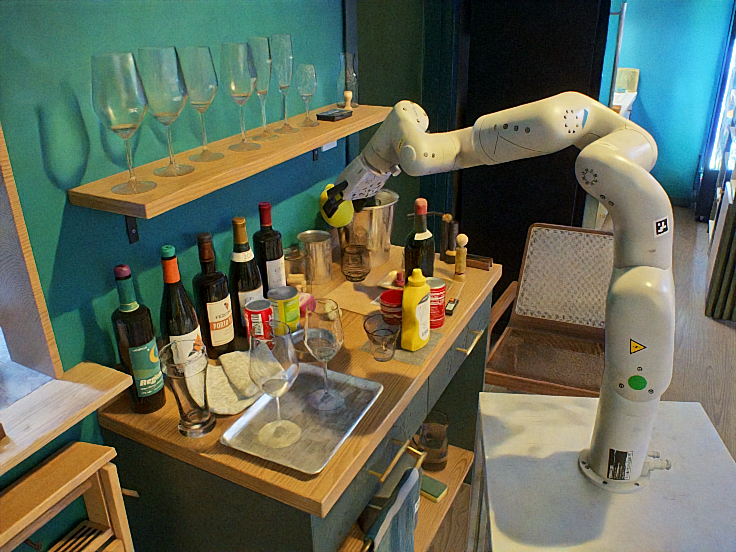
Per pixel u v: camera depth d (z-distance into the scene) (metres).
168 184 1.117
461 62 2.828
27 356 1.164
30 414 1.048
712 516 0.994
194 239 1.433
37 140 1.029
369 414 1.235
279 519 1.098
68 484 1.045
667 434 1.184
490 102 2.770
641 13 4.694
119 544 1.203
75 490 1.144
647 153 0.919
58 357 1.137
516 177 2.848
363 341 1.491
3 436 0.990
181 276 1.417
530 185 2.832
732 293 3.272
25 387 1.121
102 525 1.218
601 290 2.368
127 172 1.198
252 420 1.219
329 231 1.976
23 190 1.024
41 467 1.117
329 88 1.842
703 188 4.610
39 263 1.077
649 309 0.847
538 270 2.443
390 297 1.568
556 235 2.355
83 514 1.273
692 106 4.777
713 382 2.820
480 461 1.356
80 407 1.066
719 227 3.394
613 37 2.913
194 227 1.426
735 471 1.086
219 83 1.409
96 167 1.149
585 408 1.266
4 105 0.965
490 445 1.169
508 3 2.570
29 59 0.987
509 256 3.017
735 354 3.031
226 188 1.503
